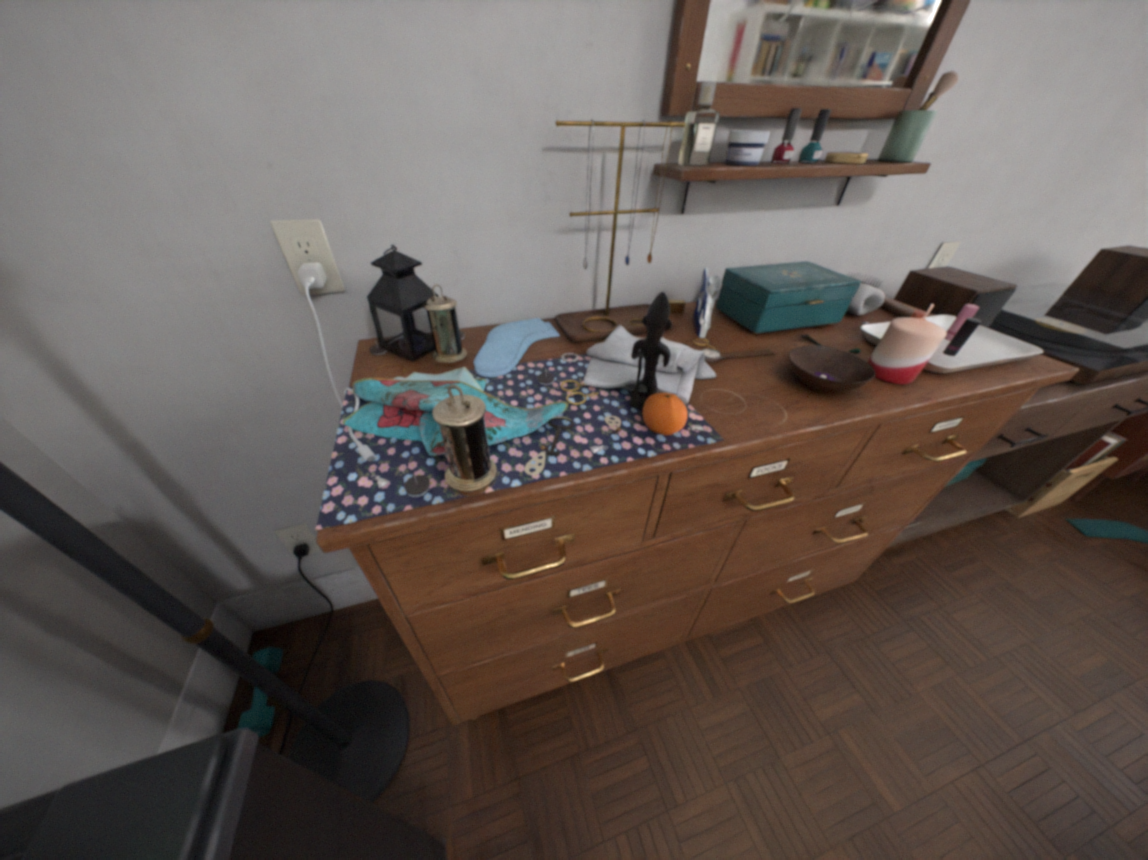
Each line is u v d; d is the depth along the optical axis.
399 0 0.498
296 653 1.090
